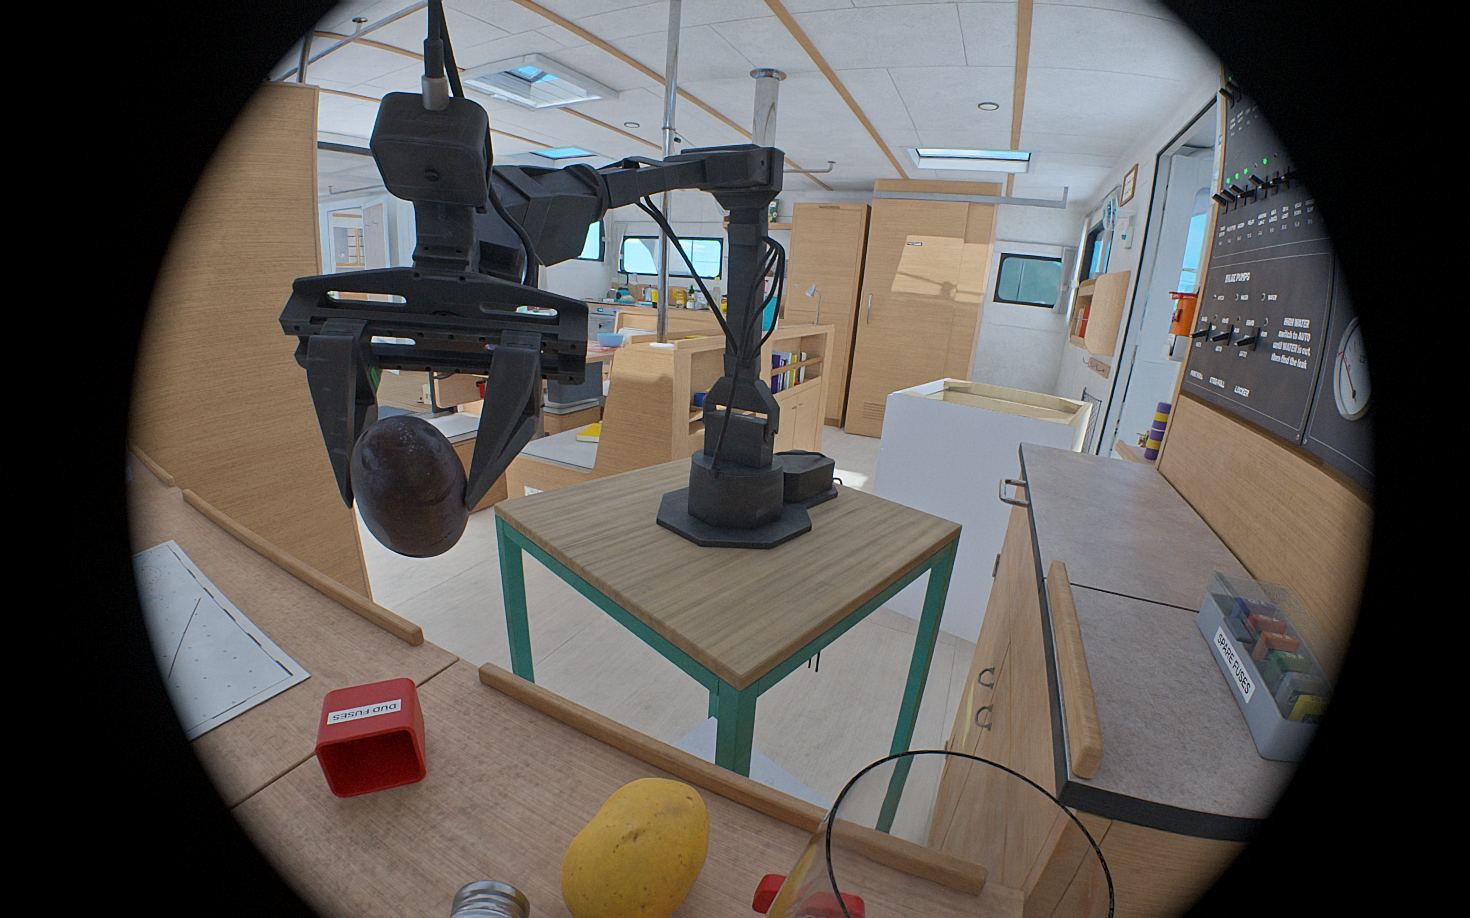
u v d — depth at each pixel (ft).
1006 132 8.302
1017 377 14.660
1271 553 1.546
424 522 0.707
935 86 6.792
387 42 5.675
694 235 17.366
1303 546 1.363
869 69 6.486
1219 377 2.199
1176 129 5.842
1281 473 1.570
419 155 0.690
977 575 5.913
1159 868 0.820
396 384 17.403
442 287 0.859
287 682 1.305
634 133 10.370
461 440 7.952
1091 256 12.633
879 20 5.151
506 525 2.322
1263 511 1.650
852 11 5.020
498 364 0.810
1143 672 1.135
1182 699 1.045
